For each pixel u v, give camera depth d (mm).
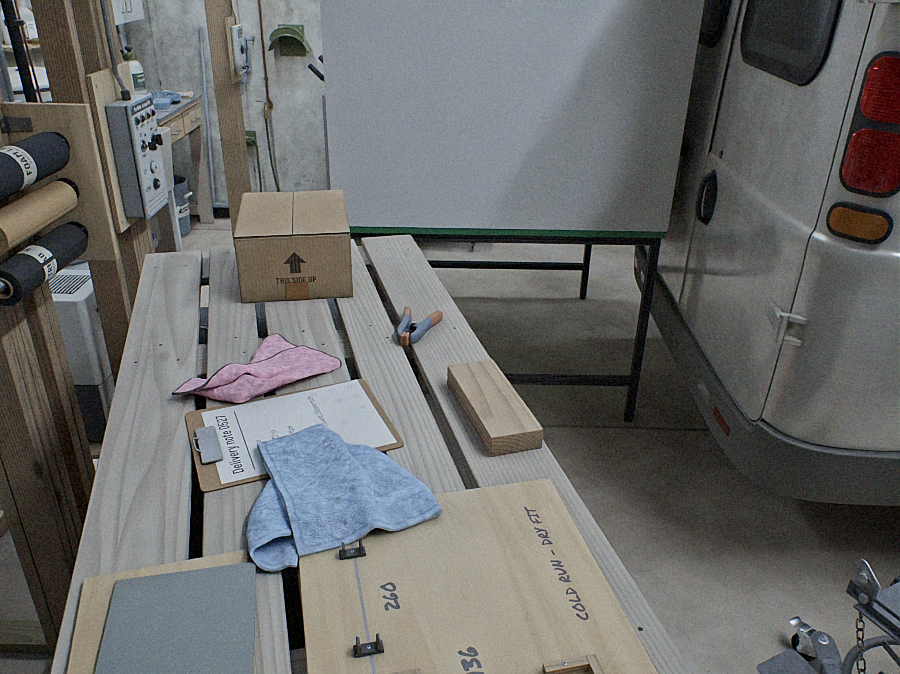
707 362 2585
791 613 2375
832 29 1842
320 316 1651
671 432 3245
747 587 2468
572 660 842
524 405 1278
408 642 874
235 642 866
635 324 4162
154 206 2325
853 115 1762
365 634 883
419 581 958
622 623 905
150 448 1215
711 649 2247
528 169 2771
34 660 2169
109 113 2143
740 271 2326
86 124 1700
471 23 2540
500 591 946
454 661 853
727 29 2502
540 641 879
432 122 2692
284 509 1035
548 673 831
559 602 932
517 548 1013
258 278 1680
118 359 2433
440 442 1245
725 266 2450
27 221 1549
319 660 850
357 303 1713
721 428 2413
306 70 5334
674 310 2948
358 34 2556
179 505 1095
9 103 1682
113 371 2454
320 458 1163
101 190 1770
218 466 1171
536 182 2794
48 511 1941
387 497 1088
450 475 1168
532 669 845
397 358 1492
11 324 1744
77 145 1722
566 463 3038
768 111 2182
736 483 2945
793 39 3382
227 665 839
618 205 2835
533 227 2875
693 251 2773
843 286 1872
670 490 2900
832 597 2437
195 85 5392
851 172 1783
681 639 2278
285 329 1593
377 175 2780
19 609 2331
